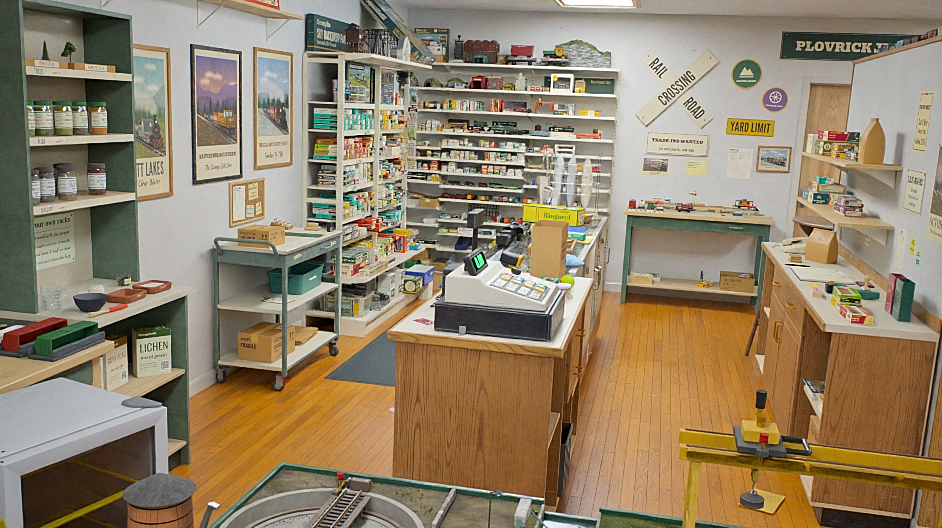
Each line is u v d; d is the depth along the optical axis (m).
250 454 4.188
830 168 7.875
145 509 1.338
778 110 7.779
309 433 4.485
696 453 1.481
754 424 1.516
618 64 8.019
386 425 4.645
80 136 3.452
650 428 4.778
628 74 8.015
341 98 6.062
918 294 3.836
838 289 3.873
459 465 3.101
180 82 4.585
